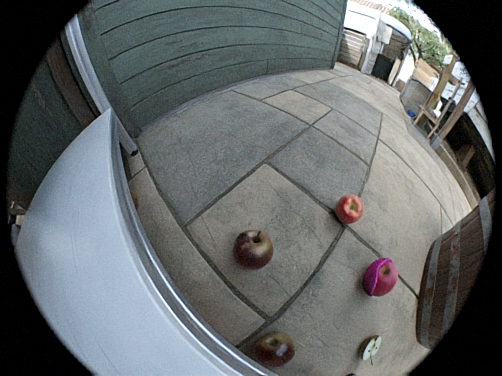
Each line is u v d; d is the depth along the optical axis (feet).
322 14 1.861
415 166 1.494
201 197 1.214
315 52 3.134
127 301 0.199
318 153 1.492
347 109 2.207
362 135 1.755
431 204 1.075
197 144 1.572
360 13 3.347
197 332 0.230
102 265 0.234
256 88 2.455
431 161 1.652
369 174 1.363
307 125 1.779
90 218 0.307
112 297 0.192
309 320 0.678
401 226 0.988
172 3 0.598
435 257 0.541
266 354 0.420
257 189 1.253
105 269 0.231
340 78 3.759
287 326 0.668
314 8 1.600
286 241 1.018
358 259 0.889
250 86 2.520
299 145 1.550
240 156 1.455
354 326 0.574
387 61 6.458
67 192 0.361
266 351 0.438
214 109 2.000
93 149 0.525
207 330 0.268
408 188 1.249
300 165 1.397
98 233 0.285
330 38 2.937
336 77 3.758
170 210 1.157
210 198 1.209
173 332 0.179
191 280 0.849
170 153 1.511
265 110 1.960
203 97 2.228
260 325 0.687
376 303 0.641
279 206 1.170
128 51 0.788
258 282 0.860
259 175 1.331
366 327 0.536
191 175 1.337
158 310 0.205
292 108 2.013
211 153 1.486
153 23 0.707
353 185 1.273
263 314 0.741
